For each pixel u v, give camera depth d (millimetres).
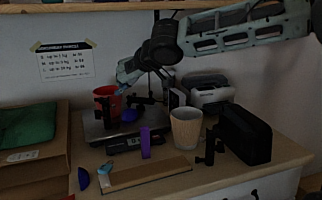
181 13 1064
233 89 984
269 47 1285
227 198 685
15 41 894
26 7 617
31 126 670
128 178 619
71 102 1039
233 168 680
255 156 678
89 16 947
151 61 567
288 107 1489
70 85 1013
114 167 692
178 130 735
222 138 802
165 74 1020
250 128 674
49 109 802
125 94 1108
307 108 1549
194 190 615
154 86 1142
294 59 1371
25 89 961
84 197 589
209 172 666
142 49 584
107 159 726
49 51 941
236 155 732
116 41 1013
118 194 596
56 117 837
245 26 444
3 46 887
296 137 1612
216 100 978
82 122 947
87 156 742
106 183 601
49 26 913
